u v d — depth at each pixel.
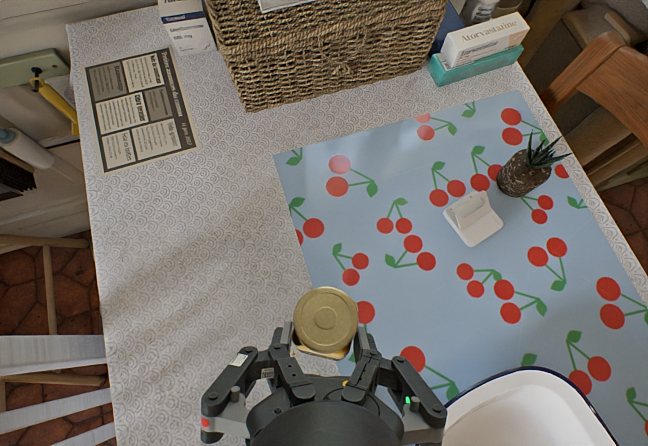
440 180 0.512
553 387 0.374
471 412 0.397
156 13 0.597
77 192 1.058
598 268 0.478
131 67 0.558
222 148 0.519
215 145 0.520
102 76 0.551
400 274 0.466
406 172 0.515
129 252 0.464
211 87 0.553
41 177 0.947
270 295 0.453
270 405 0.186
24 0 0.542
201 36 0.543
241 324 0.441
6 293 1.188
